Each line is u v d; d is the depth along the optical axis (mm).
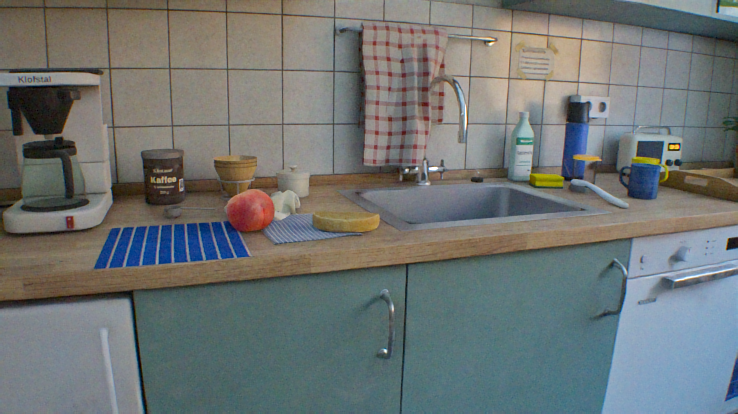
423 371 1059
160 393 875
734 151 2165
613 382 1290
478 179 1626
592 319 1201
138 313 833
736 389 1656
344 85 1491
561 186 1548
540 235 1055
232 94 1389
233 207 976
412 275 998
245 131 1423
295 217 1126
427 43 1466
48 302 798
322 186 1513
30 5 1172
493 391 1140
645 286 1250
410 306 1012
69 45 1224
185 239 949
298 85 1445
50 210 959
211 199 1307
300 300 929
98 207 1012
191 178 1400
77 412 831
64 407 822
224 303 881
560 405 1231
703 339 1398
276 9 1379
